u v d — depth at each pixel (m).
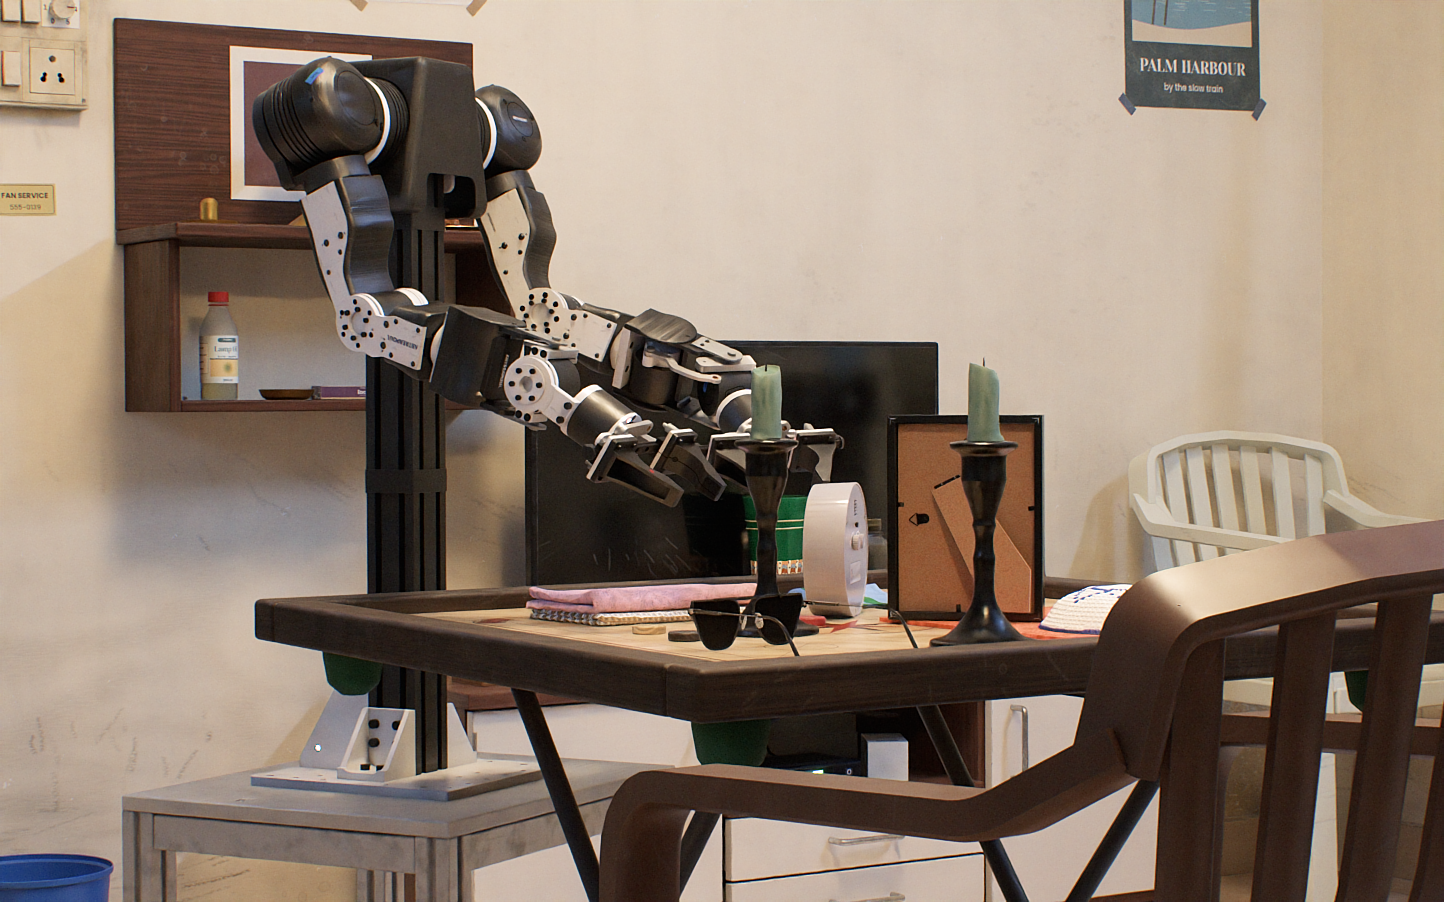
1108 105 4.778
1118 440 4.801
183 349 3.875
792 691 2.035
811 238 4.447
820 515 2.632
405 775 2.853
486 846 2.680
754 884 3.928
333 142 2.714
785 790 1.619
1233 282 4.940
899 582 2.591
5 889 3.484
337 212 2.717
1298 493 5.033
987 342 4.643
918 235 4.562
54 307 3.774
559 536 3.962
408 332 2.671
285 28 3.951
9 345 3.741
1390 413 4.920
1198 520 4.779
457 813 2.675
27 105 3.724
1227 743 2.016
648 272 4.283
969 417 2.348
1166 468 4.750
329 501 3.998
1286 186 5.007
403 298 2.737
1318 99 5.046
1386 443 4.929
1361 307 4.976
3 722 3.744
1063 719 4.229
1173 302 4.864
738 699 2.009
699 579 2.947
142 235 3.727
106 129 3.810
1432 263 4.829
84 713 3.805
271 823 2.731
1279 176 4.997
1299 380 5.031
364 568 4.030
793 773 1.678
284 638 2.634
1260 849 1.482
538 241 2.981
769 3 4.397
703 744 2.075
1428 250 4.837
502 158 2.981
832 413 4.216
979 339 4.633
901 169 4.541
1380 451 4.942
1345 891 1.514
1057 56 4.715
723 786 1.671
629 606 2.600
